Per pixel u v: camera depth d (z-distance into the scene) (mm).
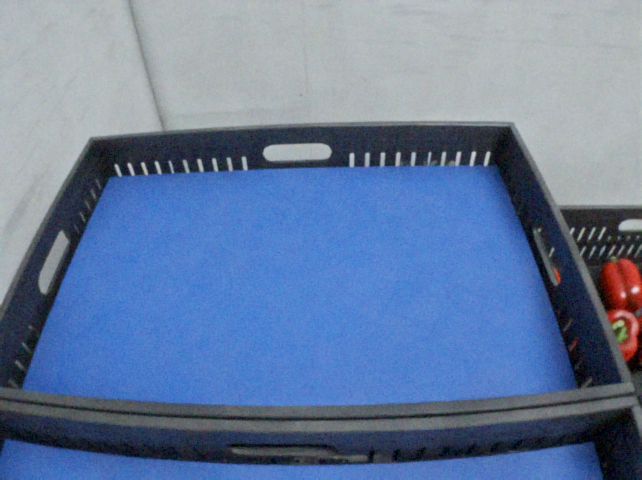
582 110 1158
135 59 1021
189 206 604
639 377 650
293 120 1210
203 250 549
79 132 782
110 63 893
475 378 422
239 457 384
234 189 624
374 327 467
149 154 639
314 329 469
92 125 831
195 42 1045
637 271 703
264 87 1139
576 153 1266
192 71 1102
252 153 640
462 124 602
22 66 595
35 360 448
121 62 946
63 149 729
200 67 1094
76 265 540
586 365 405
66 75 725
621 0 921
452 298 487
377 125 606
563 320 458
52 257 696
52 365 444
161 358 450
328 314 481
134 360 449
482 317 469
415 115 1195
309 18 1007
